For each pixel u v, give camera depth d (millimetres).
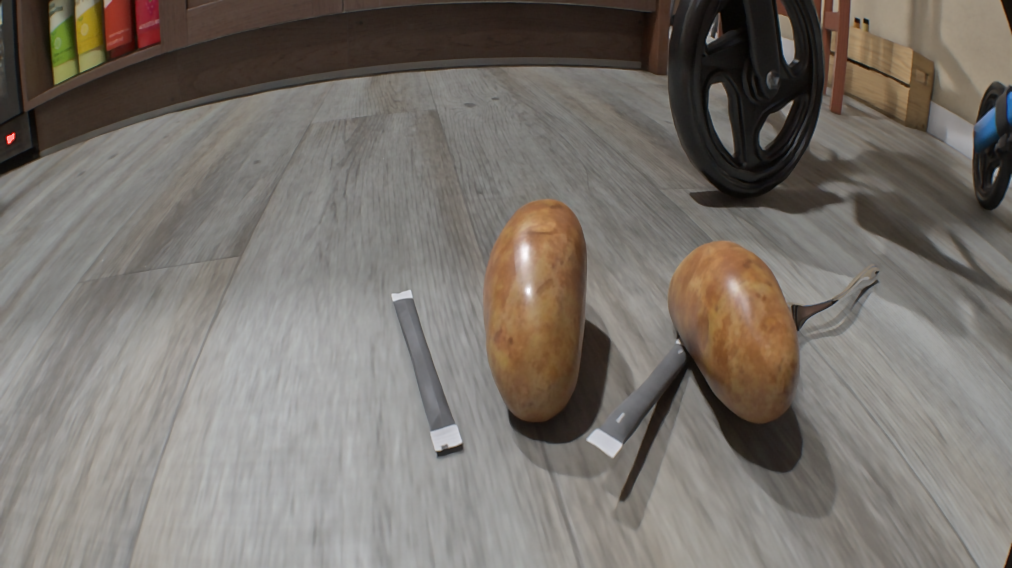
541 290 205
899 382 224
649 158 519
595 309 289
